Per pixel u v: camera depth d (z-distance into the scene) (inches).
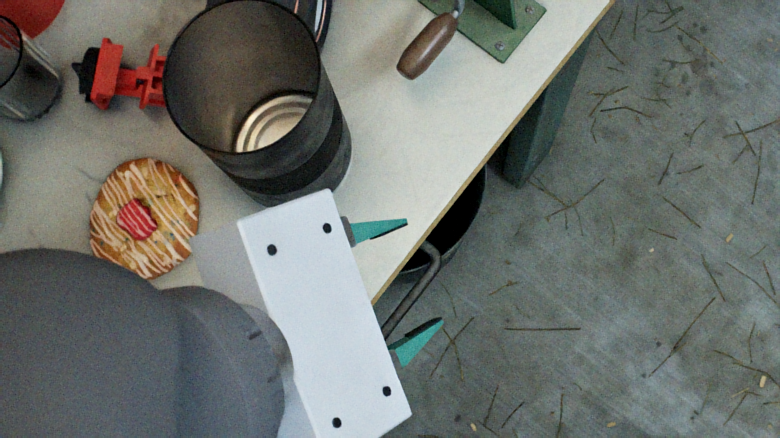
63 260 14.75
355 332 21.91
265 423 18.06
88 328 13.42
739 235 67.96
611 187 67.99
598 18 33.39
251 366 17.81
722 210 68.19
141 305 14.74
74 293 13.94
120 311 14.18
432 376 65.05
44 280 13.95
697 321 66.75
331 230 21.98
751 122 69.44
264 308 20.05
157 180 30.20
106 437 12.18
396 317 34.94
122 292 14.69
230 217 30.66
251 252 19.95
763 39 70.61
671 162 68.56
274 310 20.08
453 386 65.02
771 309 67.20
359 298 22.30
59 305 13.54
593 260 67.04
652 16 70.36
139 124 30.99
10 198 30.27
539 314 66.20
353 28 31.97
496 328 65.86
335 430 20.62
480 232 66.91
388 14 32.12
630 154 68.47
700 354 66.37
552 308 66.32
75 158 30.65
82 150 30.71
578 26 32.44
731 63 70.12
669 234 67.67
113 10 31.61
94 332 13.42
